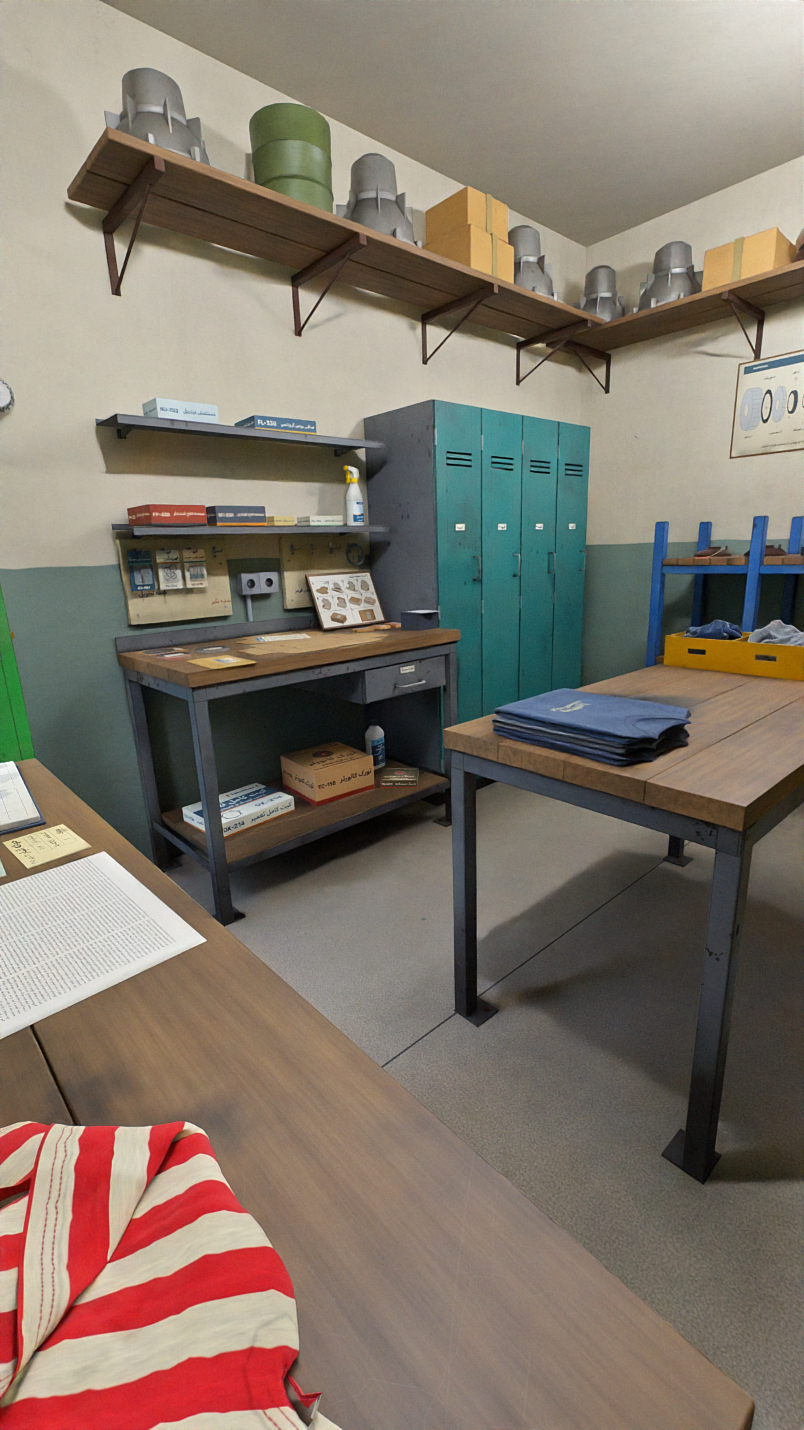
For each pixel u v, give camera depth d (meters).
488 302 2.863
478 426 2.719
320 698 2.980
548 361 3.653
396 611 2.960
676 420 3.523
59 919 0.606
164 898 0.637
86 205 2.019
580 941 1.973
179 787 2.581
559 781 1.274
